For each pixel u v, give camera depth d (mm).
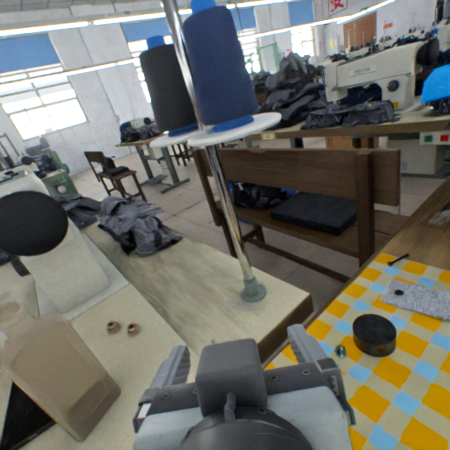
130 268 636
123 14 3598
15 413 358
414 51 1128
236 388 98
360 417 257
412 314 336
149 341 418
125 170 3581
